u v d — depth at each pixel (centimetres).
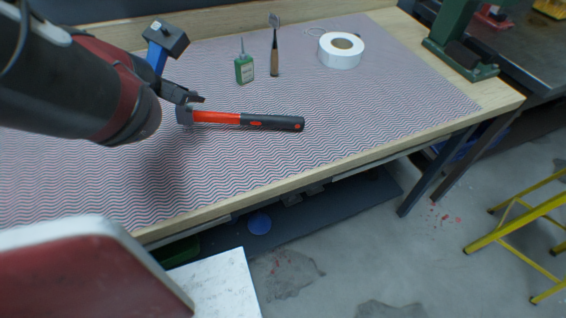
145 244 67.6
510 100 93.1
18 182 64.1
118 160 69.4
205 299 59.4
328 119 82.5
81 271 10.8
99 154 70.2
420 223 164.2
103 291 12.6
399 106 87.8
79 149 70.8
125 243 11.4
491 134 127.3
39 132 23.7
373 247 153.7
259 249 130.2
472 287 143.7
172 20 96.2
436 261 150.9
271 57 87.9
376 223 162.6
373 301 137.0
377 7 128.2
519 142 182.6
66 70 21.4
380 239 156.8
